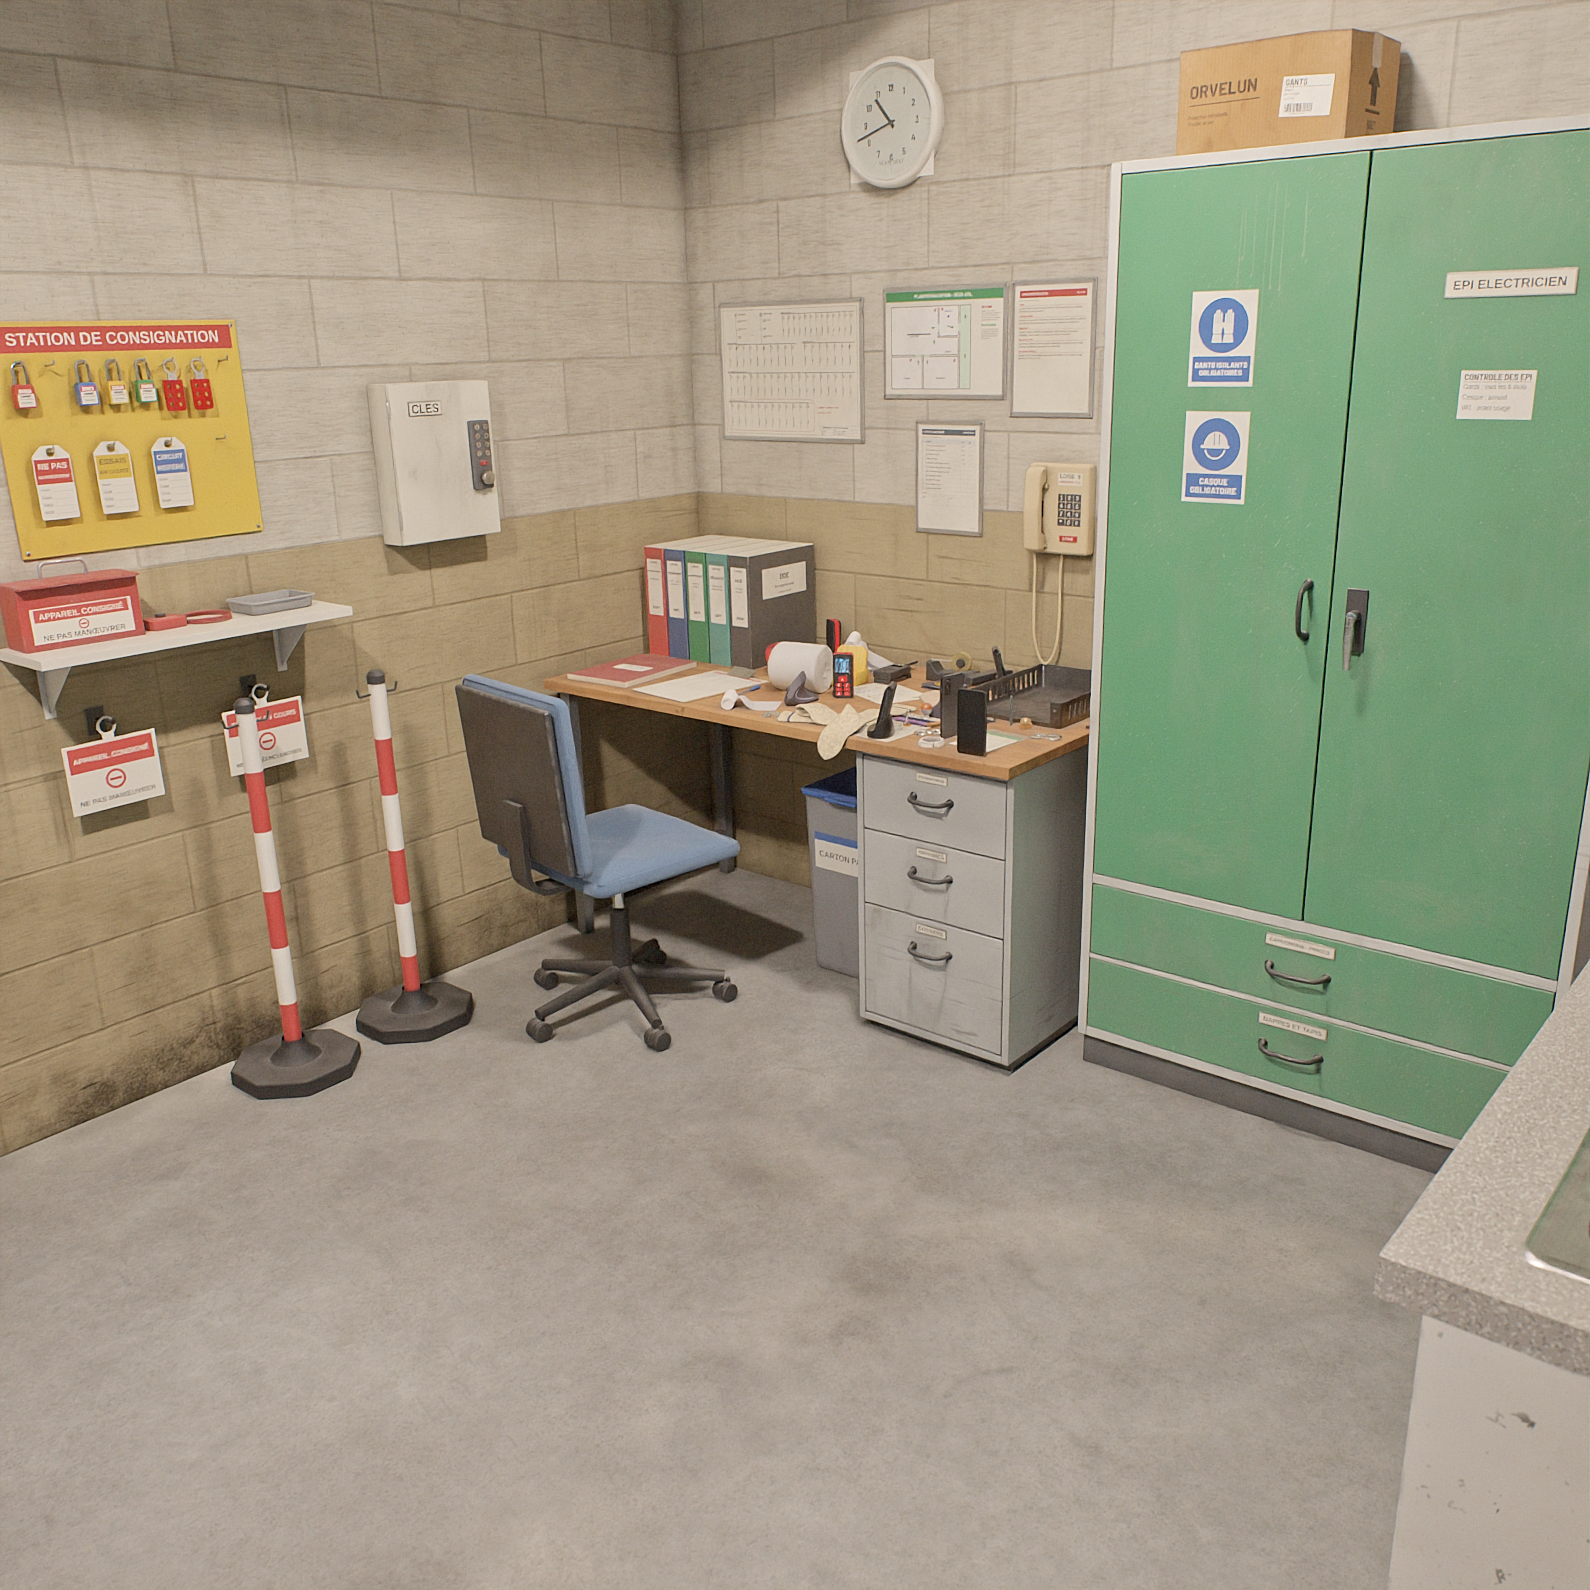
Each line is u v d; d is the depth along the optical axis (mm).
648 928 4224
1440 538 2576
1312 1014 2970
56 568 2972
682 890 4508
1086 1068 3359
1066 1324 2496
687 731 4537
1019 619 3766
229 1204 2910
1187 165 2694
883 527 3970
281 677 3413
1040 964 3352
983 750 3132
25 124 2780
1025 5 3335
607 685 3883
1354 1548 2025
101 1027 3224
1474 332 2457
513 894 4098
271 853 3263
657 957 3943
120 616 2980
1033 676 3691
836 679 3664
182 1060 3392
